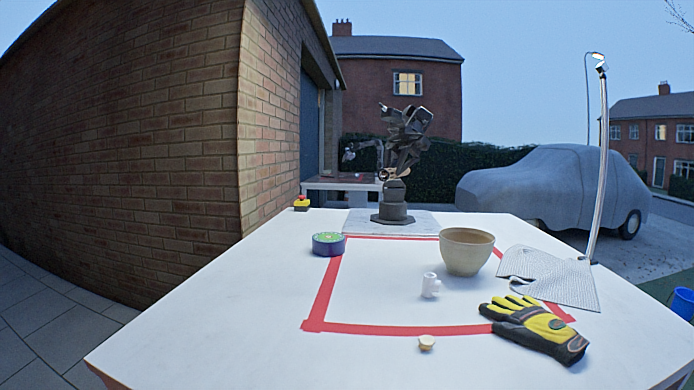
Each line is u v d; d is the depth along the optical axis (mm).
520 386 280
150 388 266
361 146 3287
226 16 1077
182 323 438
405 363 371
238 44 1099
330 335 449
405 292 601
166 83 1165
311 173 4048
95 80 1205
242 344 407
